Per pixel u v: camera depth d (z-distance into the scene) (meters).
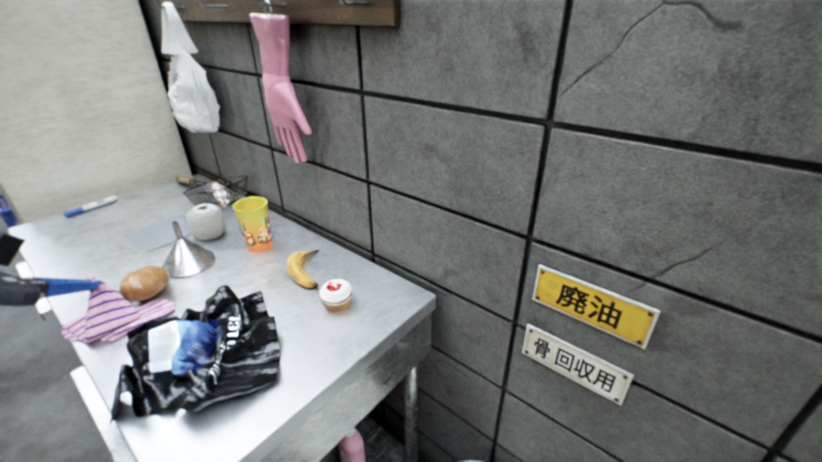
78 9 1.156
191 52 1.120
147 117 1.378
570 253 0.638
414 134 0.745
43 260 0.979
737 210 0.463
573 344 0.694
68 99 1.202
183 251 0.915
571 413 0.761
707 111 0.445
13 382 1.612
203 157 1.474
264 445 0.572
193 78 1.106
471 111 0.659
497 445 0.965
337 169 0.951
